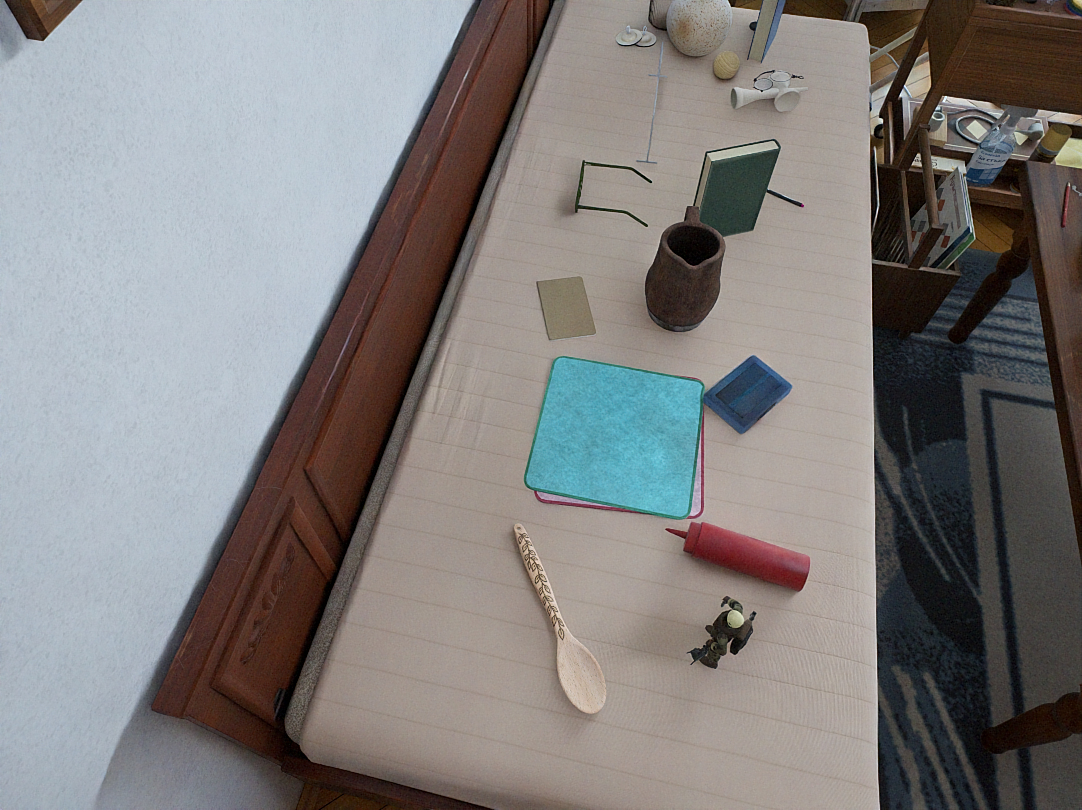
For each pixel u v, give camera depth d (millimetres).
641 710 1040
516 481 1223
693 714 1039
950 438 1861
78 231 596
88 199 600
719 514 1197
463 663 1071
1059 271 1519
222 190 779
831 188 1592
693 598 1125
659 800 984
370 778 1108
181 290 743
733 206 1449
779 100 1716
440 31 1348
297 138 913
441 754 1010
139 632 783
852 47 1860
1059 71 1841
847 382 1333
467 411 1290
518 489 1215
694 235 1316
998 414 1899
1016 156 2187
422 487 1213
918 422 1884
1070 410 1345
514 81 1775
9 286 542
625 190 1583
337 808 1425
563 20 1901
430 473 1226
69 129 568
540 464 1234
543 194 1571
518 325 1390
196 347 787
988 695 1542
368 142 1126
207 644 825
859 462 1252
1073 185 1653
